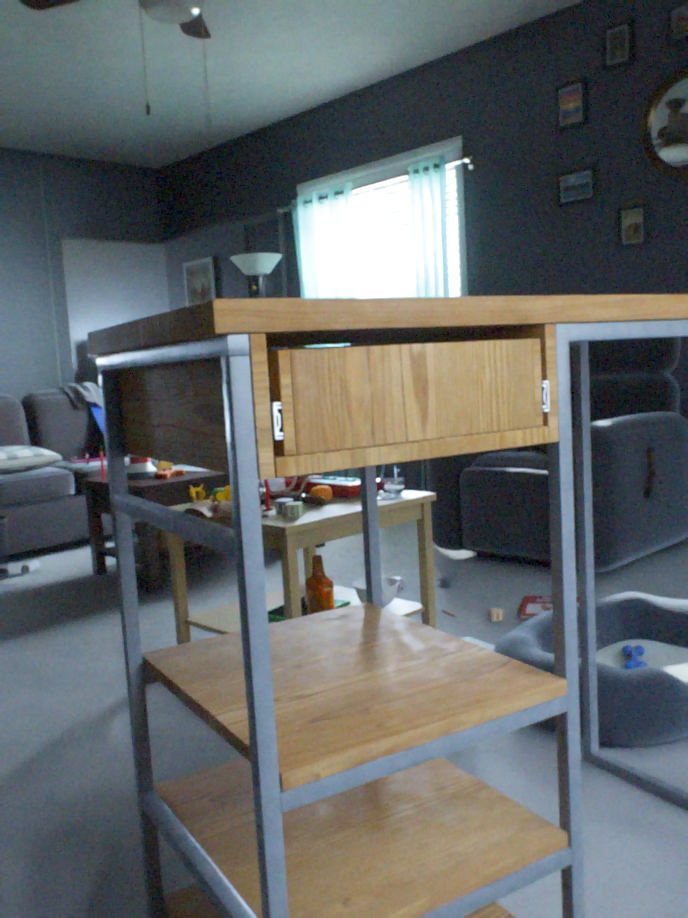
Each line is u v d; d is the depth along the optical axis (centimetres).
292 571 224.8
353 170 535.1
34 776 196.1
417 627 138.3
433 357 97.3
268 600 284.0
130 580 129.7
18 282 617.8
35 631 312.0
